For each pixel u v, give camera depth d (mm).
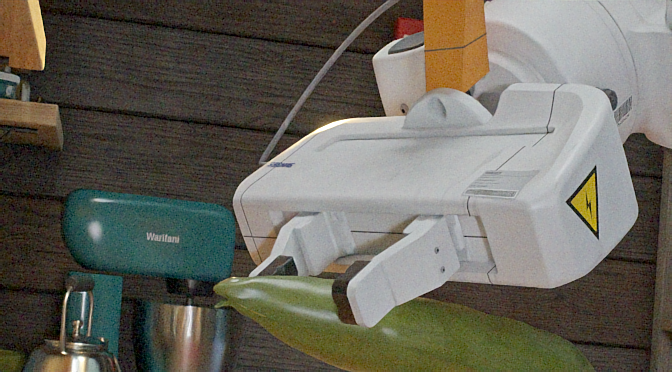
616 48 641
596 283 2780
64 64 2594
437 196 558
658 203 2809
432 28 628
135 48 2620
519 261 537
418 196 566
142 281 2611
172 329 2350
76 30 2600
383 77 703
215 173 2643
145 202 2369
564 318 2766
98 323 2344
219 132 2646
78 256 2344
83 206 2338
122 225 2351
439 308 577
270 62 2667
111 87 2610
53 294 2595
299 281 566
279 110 2668
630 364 2789
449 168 576
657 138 680
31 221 2576
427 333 569
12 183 2572
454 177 565
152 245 2368
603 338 2780
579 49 628
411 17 2721
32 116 2026
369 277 545
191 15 2641
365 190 593
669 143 673
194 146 2637
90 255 2340
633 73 648
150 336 2365
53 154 2587
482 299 2735
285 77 2672
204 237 2398
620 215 553
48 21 2591
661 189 2806
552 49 621
